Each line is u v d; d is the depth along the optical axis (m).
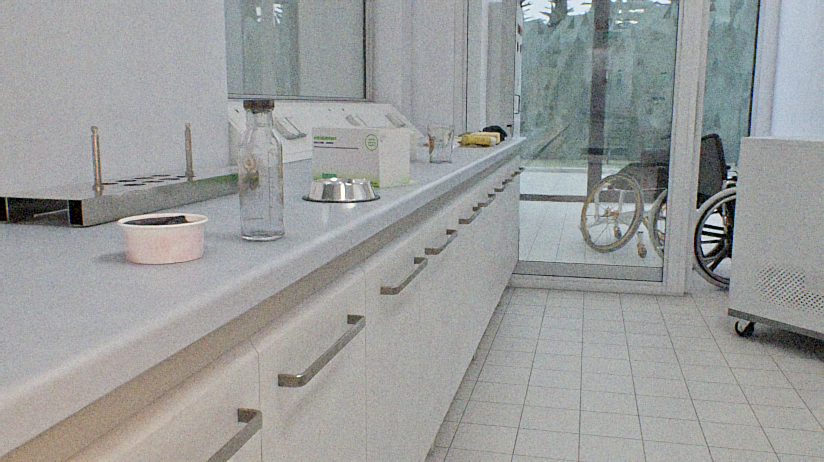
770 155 3.294
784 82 7.407
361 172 1.628
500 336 3.529
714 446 2.397
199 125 2.037
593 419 2.599
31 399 0.485
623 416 2.625
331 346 1.086
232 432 0.850
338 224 1.128
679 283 4.286
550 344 3.415
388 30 4.162
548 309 4.002
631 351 3.322
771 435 2.479
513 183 4.003
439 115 4.428
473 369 3.086
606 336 3.537
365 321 1.242
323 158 1.683
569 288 4.429
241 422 0.871
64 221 1.144
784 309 3.296
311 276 1.100
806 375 3.035
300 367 1.049
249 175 0.963
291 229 1.081
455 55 4.355
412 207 1.532
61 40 1.494
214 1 2.089
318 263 1.001
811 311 3.188
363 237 1.200
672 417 2.619
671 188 4.220
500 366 3.123
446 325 2.179
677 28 4.090
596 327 3.680
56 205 1.241
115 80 1.669
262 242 0.977
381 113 3.830
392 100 4.221
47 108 1.463
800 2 6.954
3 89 1.351
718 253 5.013
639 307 4.051
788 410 2.684
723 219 4.421
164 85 1.861
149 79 1.797
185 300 0.688
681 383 2.941
